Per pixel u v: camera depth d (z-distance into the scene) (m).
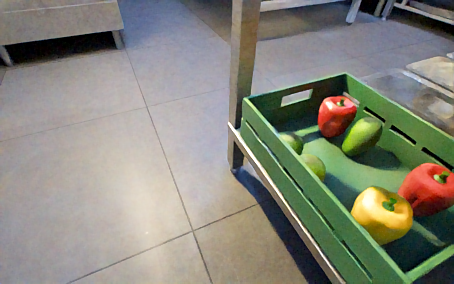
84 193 0.713
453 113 0.528
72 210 0.673
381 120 0.600
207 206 0.689
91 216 0.661
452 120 0.510
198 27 1.692
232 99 0.582
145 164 0.796
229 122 0.648
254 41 0.479
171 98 1.069
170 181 0.749
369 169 0.525
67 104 1.025
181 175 0.766
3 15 1.087
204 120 0.964
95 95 1.076
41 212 0.667
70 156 0.815
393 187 0.492
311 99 0.620
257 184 0.747
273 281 0.555
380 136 0.519
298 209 0.442
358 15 1.937
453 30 1.730
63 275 0.556
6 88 1.104
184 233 0.632
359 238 0.318
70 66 1.262
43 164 0.789
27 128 0.912
